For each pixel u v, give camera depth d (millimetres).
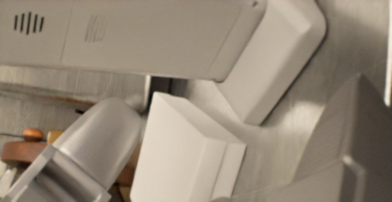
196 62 188
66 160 127
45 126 768
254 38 176
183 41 176
